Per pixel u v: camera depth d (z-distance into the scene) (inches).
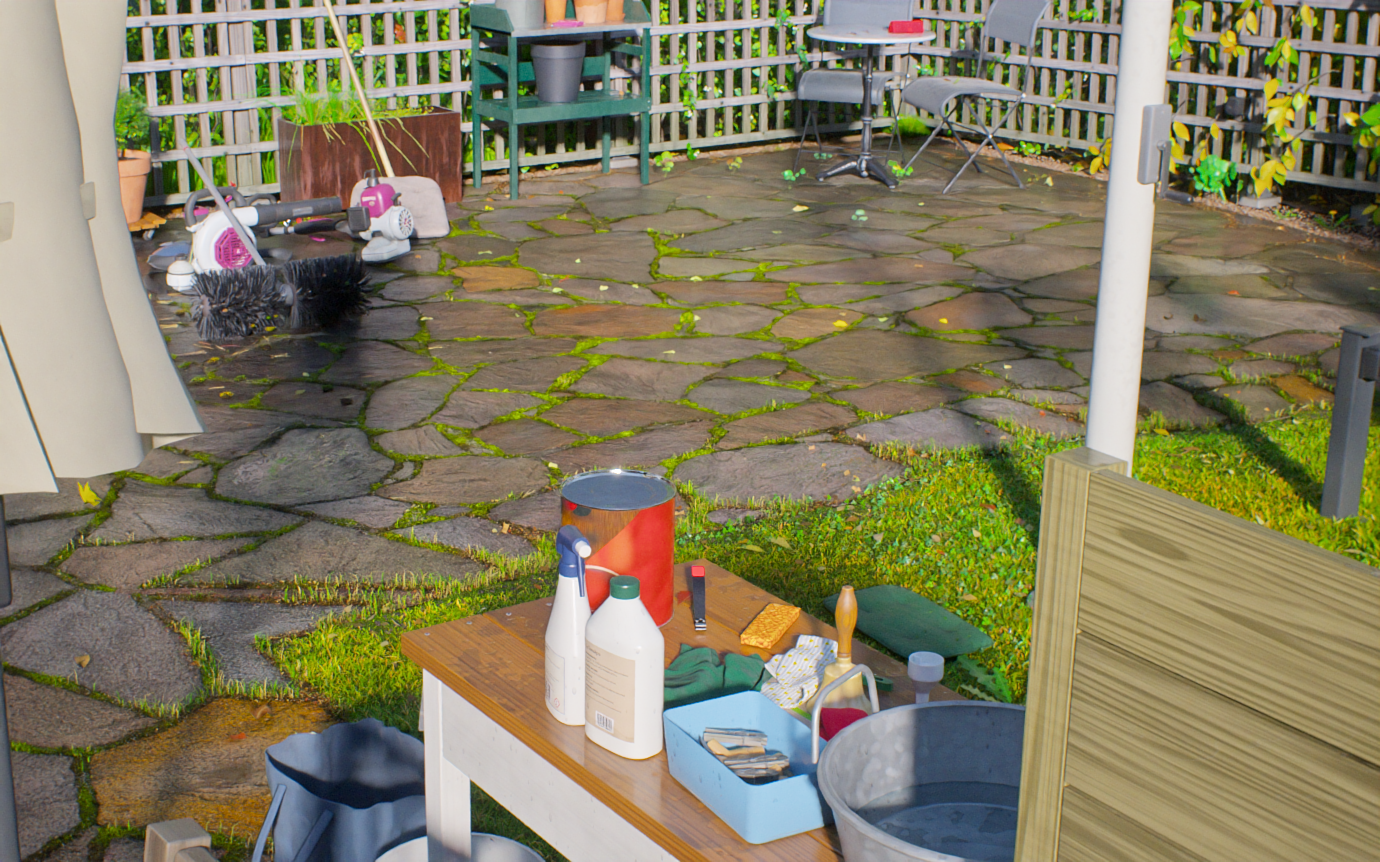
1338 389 202.67
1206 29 372.61
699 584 103.32
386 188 317.55
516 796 95.88
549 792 92.95
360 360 263.60
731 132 418.88
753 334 277.46
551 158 393.96
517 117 364.37
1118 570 56.45
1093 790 58.74
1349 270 318.73
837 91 390.43
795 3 421.81
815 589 187.80
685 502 211.71
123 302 94.25
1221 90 371.95
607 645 87.85
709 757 82.88
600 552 100.40
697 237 338.75
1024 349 271.14
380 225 316.85
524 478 218.46
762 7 416.22
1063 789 59.85
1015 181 391.00
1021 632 176.40
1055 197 375.54
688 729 87.47
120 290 94.10
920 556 196.84
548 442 230.59
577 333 277.67
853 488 215.34
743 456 226.20
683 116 463.21
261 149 358.55
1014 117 419.00
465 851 104.76
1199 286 307.52
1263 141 367.22
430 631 102.04
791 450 228.43
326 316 279.21
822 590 188.23
